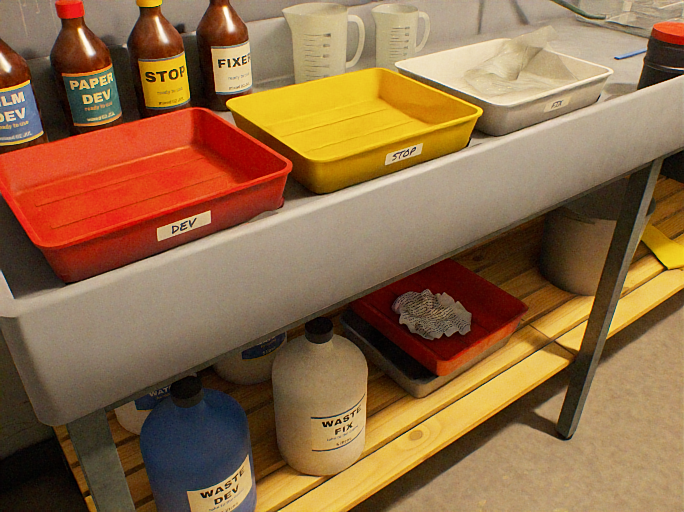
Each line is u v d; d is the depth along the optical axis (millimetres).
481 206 783
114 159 927
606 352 1778
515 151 773
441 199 728
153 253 750
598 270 1532
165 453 919
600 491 1399
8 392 1285
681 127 1025
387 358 1305
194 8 1141
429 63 1229
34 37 1004
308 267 647
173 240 756
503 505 1369
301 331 1488
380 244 699
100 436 626
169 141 971
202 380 1337
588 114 836
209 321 600
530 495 1390
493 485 1412
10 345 501
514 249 1767
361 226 667
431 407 1279
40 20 998
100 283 512
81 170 903
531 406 1609
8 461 1349
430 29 1487
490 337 1288
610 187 1644
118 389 571
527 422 1565
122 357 557
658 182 2138
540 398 1632
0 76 885
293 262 631
